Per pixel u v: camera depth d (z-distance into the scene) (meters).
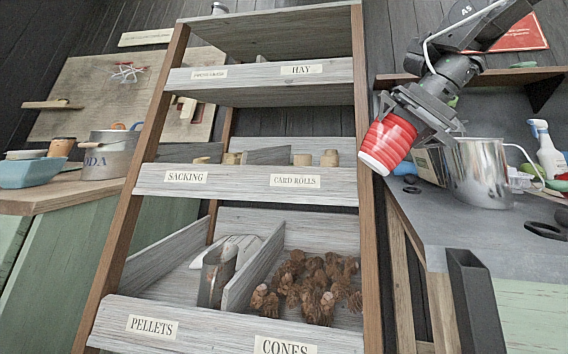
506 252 0.242
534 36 0.899
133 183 0.543
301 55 1.026
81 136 1.109
